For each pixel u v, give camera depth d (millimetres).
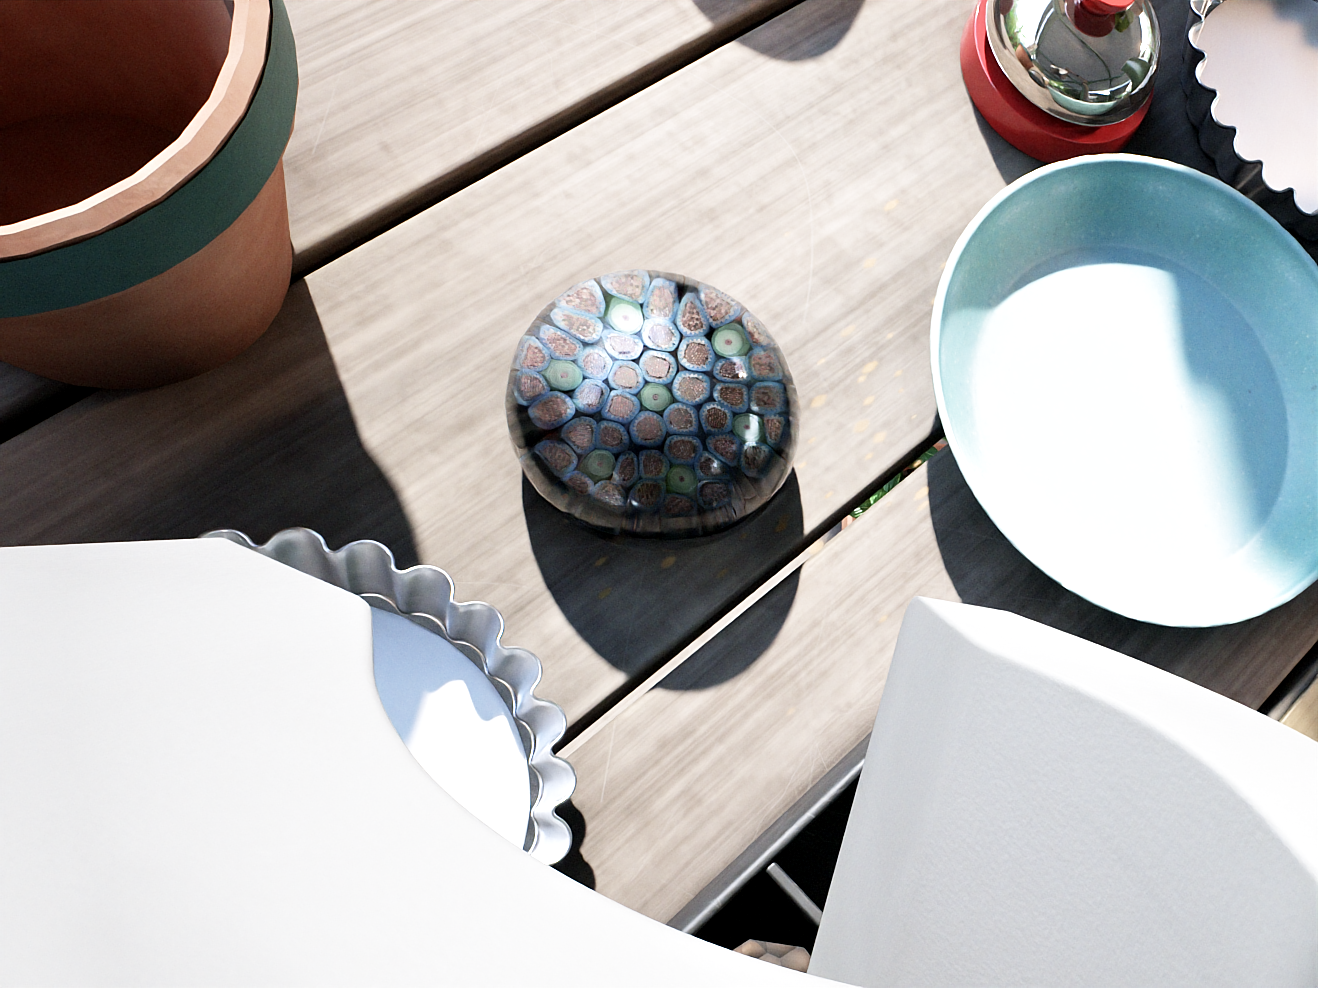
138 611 63
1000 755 96
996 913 97
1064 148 342
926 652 112
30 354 214
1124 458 334
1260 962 69
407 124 279
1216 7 386
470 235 279
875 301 318
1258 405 356
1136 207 343
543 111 292
